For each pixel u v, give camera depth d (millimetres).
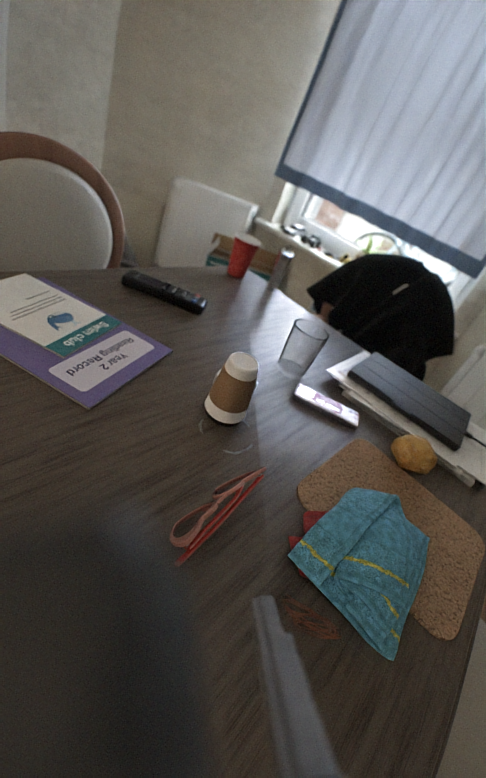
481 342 1785
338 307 1266
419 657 377
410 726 324
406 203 1835
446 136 1659
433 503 574
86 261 913
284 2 1819
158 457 461
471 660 675
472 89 1557
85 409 480
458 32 1526
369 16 1697
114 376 541
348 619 375
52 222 816
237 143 2186
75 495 384
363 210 1974
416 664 370
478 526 574
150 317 717
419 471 605
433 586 449
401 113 1721
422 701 344
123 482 416
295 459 547
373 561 386
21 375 486
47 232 815
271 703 114
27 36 1610
